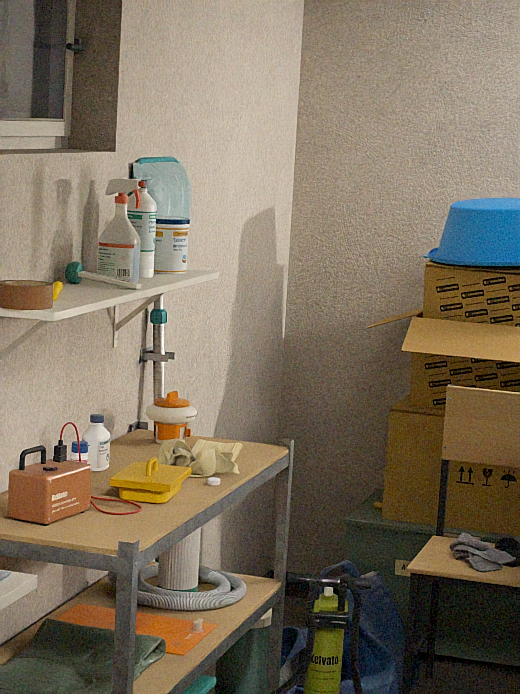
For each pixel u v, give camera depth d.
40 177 3.643
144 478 3.562
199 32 4.563
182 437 4.183
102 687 3.348
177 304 4.608
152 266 3.986
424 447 5.168
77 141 4.080
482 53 5.392
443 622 5.174
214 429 5.050
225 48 4.794
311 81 5.574
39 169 3.634
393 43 5.475
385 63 5.491
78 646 3.611
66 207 3.798
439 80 5.445
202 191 4.721
